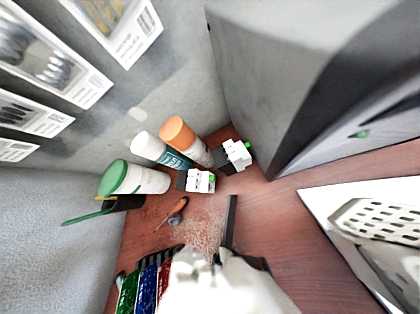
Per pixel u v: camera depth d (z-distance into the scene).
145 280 0.204
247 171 0.238
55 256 0.251
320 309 0.144
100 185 0.226
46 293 0.235
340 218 0.143
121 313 0.201
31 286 0.228
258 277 0.062
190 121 0.275
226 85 0.159
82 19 0.106
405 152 0.162
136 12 0.108
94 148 0.266
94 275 0.279
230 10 0.079
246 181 0.230
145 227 0.311
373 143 0.119
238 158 0.168
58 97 0.173
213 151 0.195
